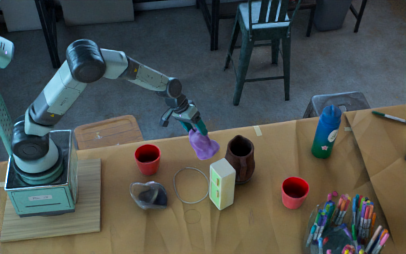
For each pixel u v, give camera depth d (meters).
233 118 3.651
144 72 1.684
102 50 1.598
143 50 4.114
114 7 4.263
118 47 4.130
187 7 4.505
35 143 1.714
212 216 2.046
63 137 1.958
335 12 4.198
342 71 4.002
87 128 2.681
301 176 2.186
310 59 4.088
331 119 2.072
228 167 1.940
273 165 2.222
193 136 1.931
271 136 2.331
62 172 1.851
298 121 2.395
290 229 2.016
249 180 2.166
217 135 2.327
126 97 3.764
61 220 2.002
